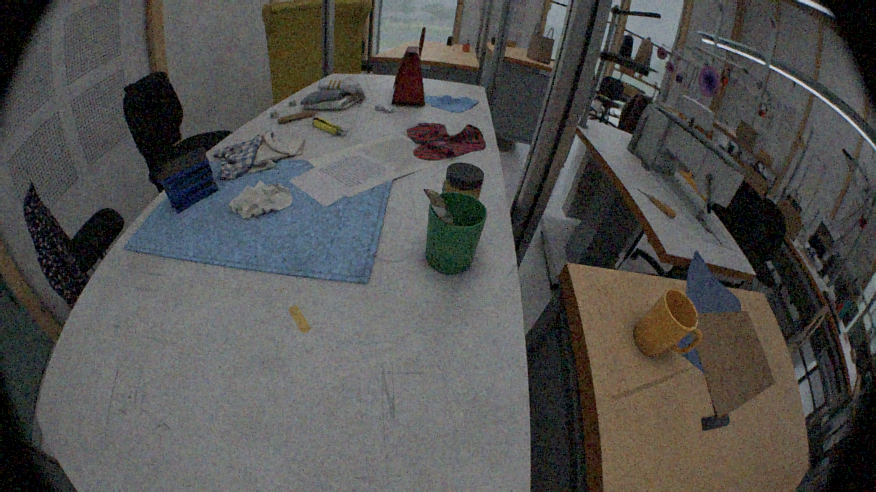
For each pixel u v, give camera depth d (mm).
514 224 630
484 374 336
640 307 436
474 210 441
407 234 504
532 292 1420
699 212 688
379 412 288
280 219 490
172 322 304
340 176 608
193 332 305
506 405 308
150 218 443
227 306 348
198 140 1057
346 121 863
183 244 410
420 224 527
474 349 361
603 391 322
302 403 278
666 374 337
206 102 1800
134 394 203
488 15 2170
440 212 351
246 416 249
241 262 406
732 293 488
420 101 1009
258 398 269
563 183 2321
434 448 264
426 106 1043
